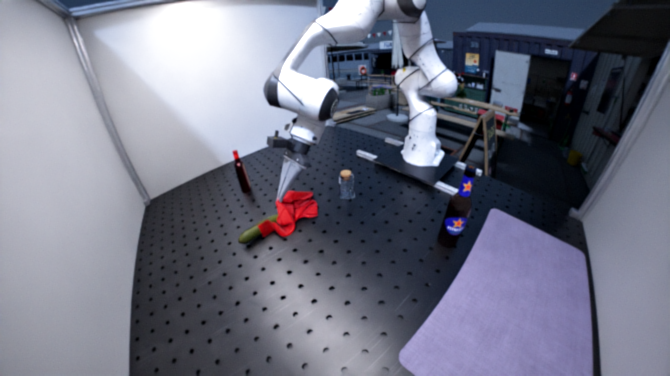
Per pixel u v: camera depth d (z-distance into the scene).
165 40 0.564
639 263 0.149
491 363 0.211
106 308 0.233
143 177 0.720
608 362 0.120
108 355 0.174
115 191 0.480
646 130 0.195
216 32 0.702
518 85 3.664
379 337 0.305
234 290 0.403
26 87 0.154
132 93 0.559
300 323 0.341
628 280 0.159
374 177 0.784
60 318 0.129
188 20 0.588
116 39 0.420
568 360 0.160
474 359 0.227
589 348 0.157
